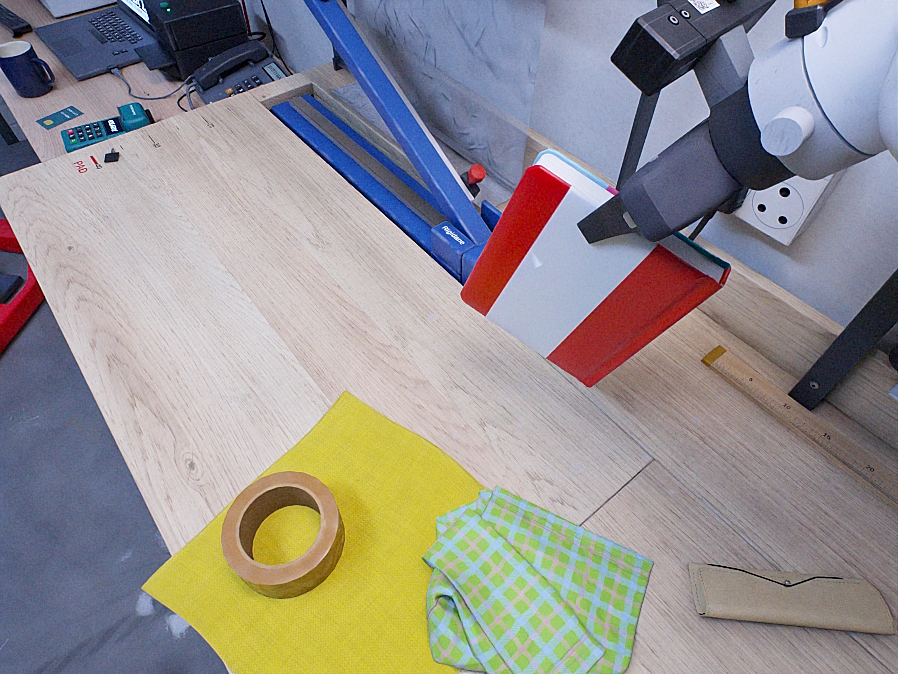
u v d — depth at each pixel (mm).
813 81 265
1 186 924
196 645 1300
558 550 558
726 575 544
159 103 1323
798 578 546
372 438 646
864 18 247
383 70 830
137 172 949
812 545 576
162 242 845
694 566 559
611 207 384
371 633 523
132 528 1465
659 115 710
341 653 513
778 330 685
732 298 716
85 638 1308
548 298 511
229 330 743
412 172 995
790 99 275
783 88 277
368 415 664
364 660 510
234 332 741
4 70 1282
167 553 1426
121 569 1402
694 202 319
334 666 507
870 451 641
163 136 1014
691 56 290
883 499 604
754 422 663
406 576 554
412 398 680
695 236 691
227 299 776
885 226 569
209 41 1326
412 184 953
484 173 793
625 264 435
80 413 1672
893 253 576
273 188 925
